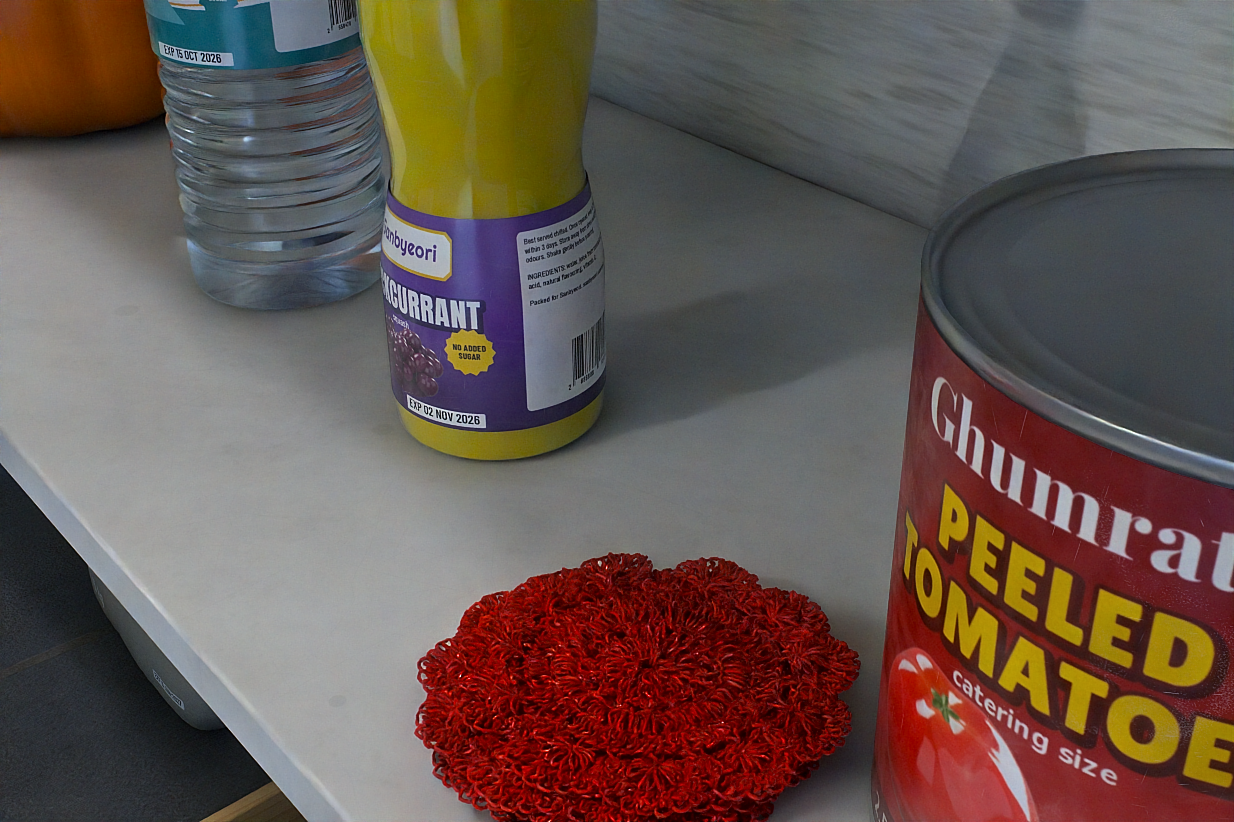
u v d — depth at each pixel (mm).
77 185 766
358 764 406
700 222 715
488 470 531
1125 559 268
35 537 1267
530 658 416
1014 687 299
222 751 1042
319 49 590
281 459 539
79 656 1133
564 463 534
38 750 1046
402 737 414
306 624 458
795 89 749
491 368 512
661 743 389
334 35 593
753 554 485
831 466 530
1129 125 607
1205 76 574
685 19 797
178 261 685
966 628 308
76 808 998
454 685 412
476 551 489
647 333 618
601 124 833
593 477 526
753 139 786
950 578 309
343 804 393
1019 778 307
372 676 437
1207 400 272
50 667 1122
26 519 1290
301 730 418
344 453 542
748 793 373
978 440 289
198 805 999
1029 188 360
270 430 556
